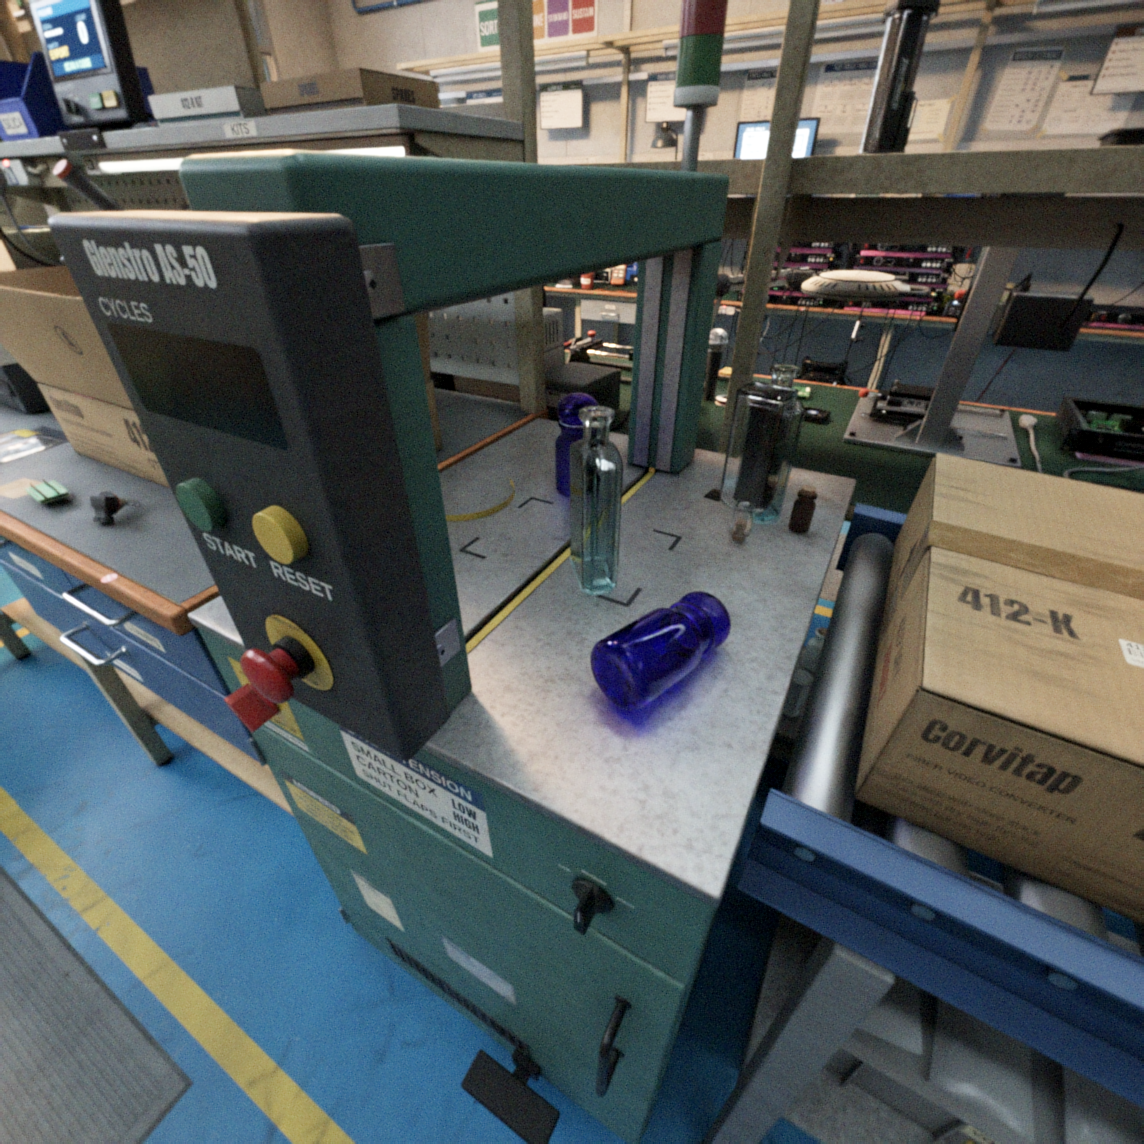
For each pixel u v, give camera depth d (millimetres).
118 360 282
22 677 1670
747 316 843
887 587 630
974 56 2554
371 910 827
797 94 689
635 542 675
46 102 990
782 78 688
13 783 1370
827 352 3559
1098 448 997
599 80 3344
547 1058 744
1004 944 312
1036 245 796
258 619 362
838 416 1245
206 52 1127
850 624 555
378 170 261
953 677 330
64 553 664
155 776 1383
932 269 2534
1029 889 358
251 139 764
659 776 406
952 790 351
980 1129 570
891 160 700
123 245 231
